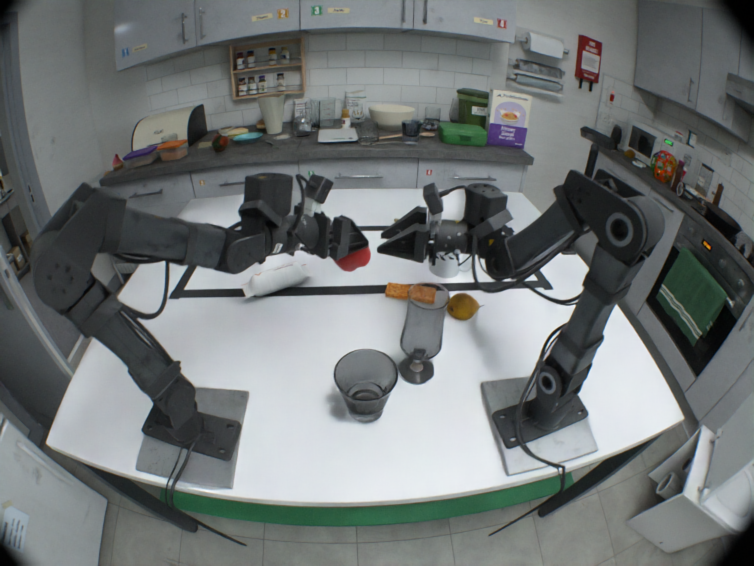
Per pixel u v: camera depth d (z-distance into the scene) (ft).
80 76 4.145
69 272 0.779
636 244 0.909
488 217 1.763
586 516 2.974
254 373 2.037
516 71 5.009
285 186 1.573
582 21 4.367
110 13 3.624
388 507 2.808
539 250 1.451
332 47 4.945
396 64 5.197
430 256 1.996
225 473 1.460
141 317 1.113
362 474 1.544
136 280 2.769
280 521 2.641
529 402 1.777
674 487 2.319
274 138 4.781
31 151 3.315
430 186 1.872
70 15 2.970
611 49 4.649
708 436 2.253
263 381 1.992
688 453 2.555
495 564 2.718
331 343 2.256
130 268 6.428
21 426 2.874
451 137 4.444
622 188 1.093
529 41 4.564
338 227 1.822
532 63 4.928
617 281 1.057
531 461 1.509
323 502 1.418
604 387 1.874
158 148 4.100
